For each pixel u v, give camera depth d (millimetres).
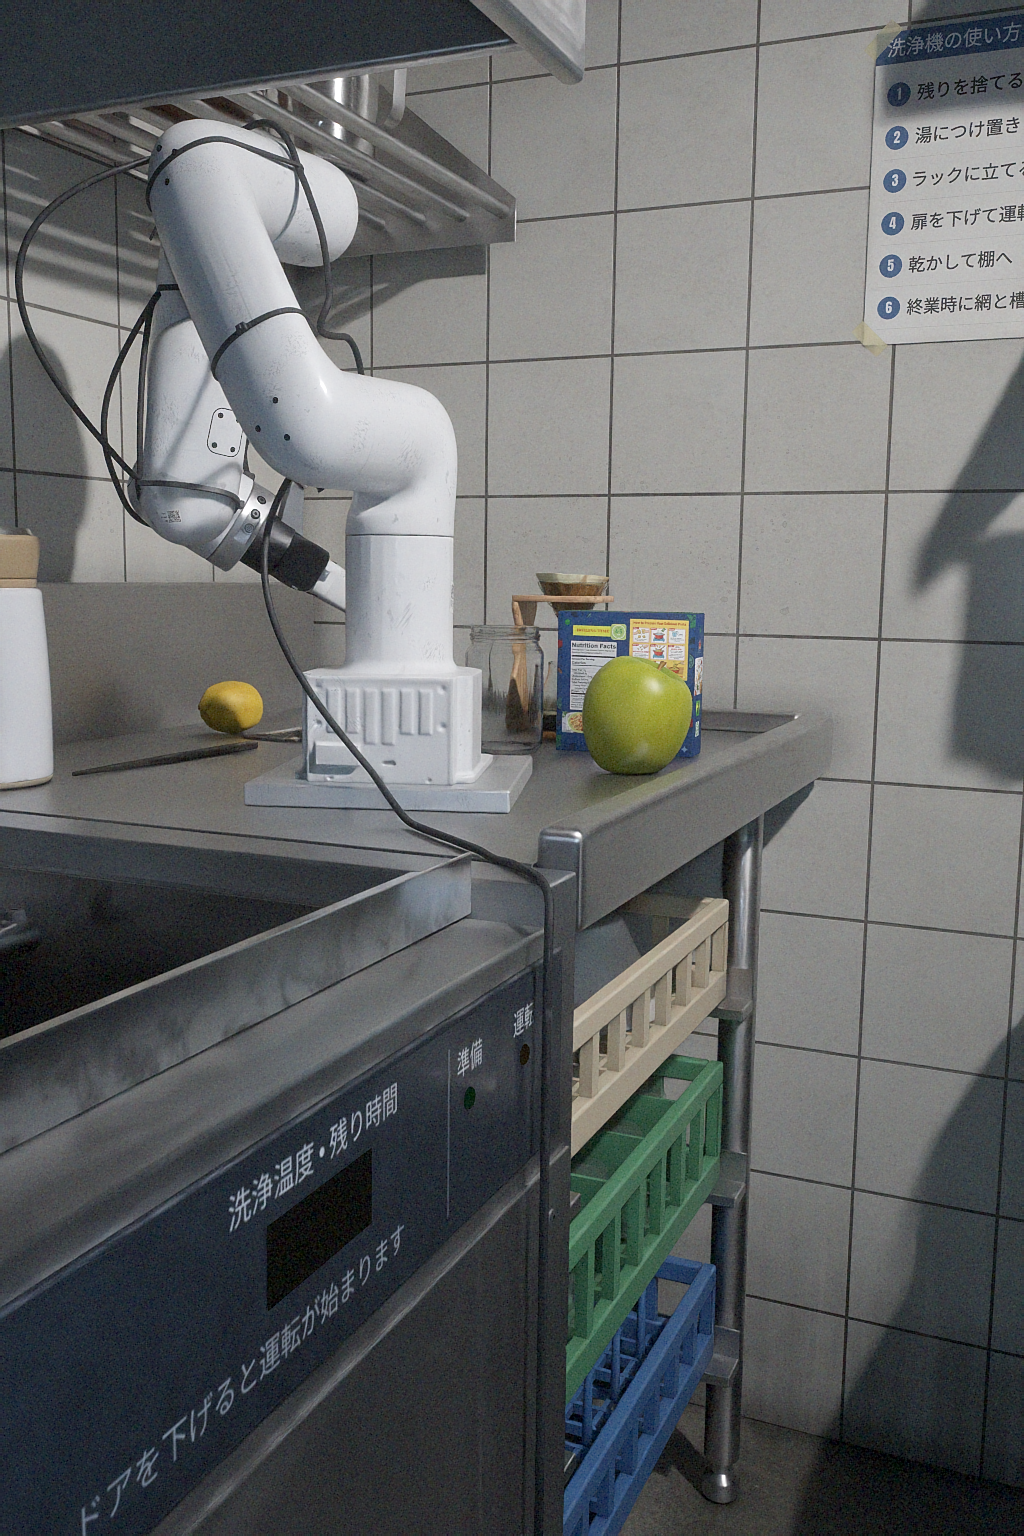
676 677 1148
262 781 974
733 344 1457
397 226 1553
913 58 1352
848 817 1468
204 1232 455
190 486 1056
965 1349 1485
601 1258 1123
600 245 1502
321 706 937
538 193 1523
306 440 901
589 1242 1032
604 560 1543
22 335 1253
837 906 1484
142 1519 434
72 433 1320
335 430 905
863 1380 1535
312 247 1028
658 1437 1245
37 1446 387
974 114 1336
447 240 1531
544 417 1551
